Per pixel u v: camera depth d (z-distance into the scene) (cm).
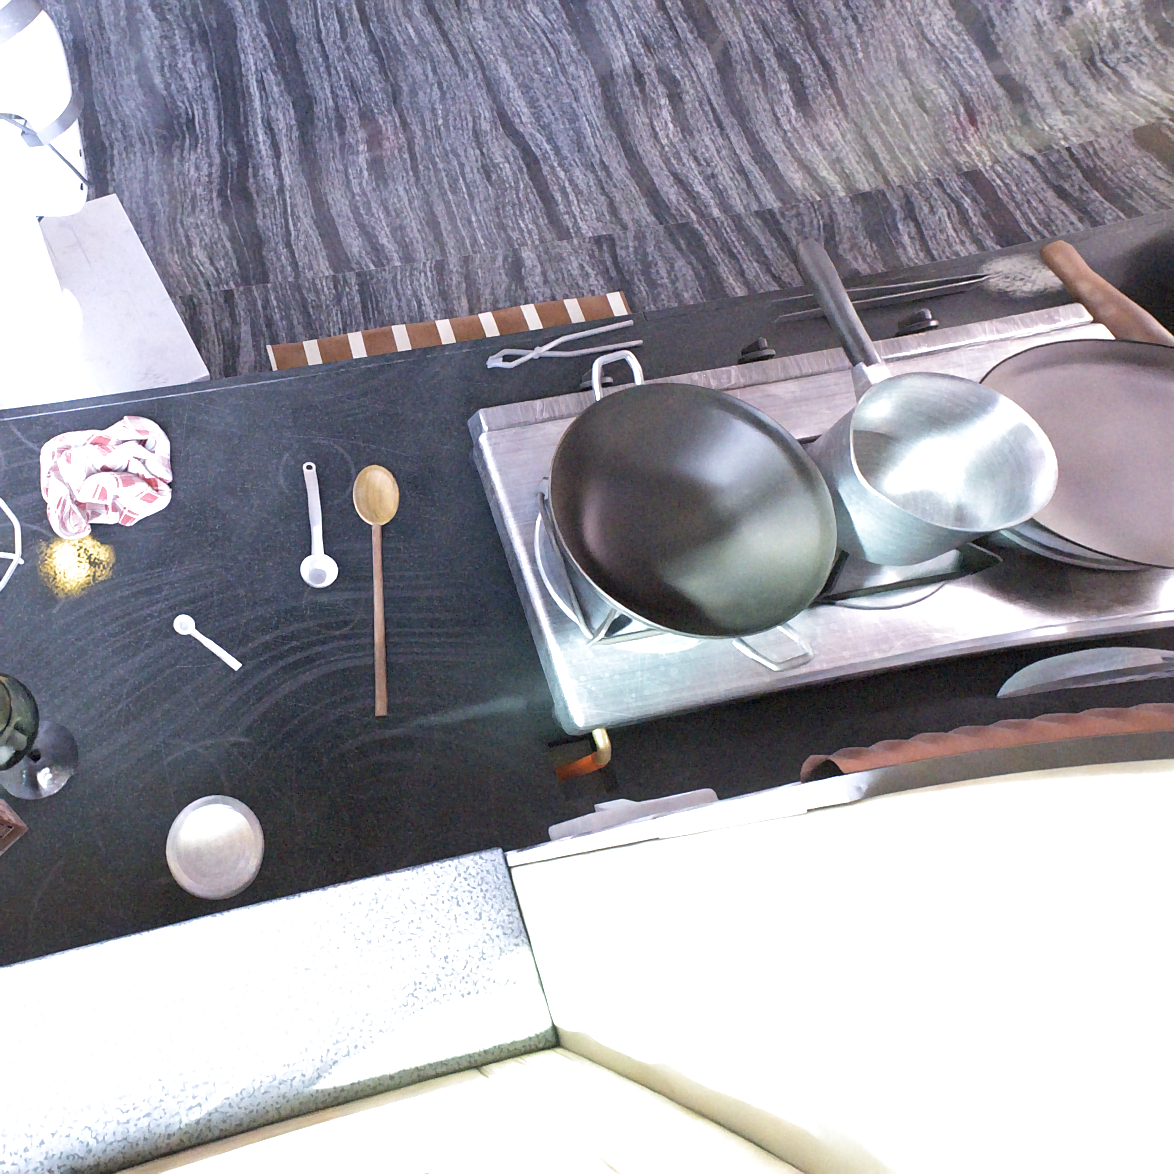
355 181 231.3
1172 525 91.2
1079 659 54.0
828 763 25.0
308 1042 49.9
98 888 85.6
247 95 241.0
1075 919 18.2
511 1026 50.8
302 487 103.8
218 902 85.6
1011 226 234.1
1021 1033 20.1
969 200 237.3
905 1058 23.4
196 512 101.8
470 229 227.0
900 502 91.1
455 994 51.2
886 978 23.2
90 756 90.3
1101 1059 18.8
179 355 121.3
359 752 91.9
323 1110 48.7
